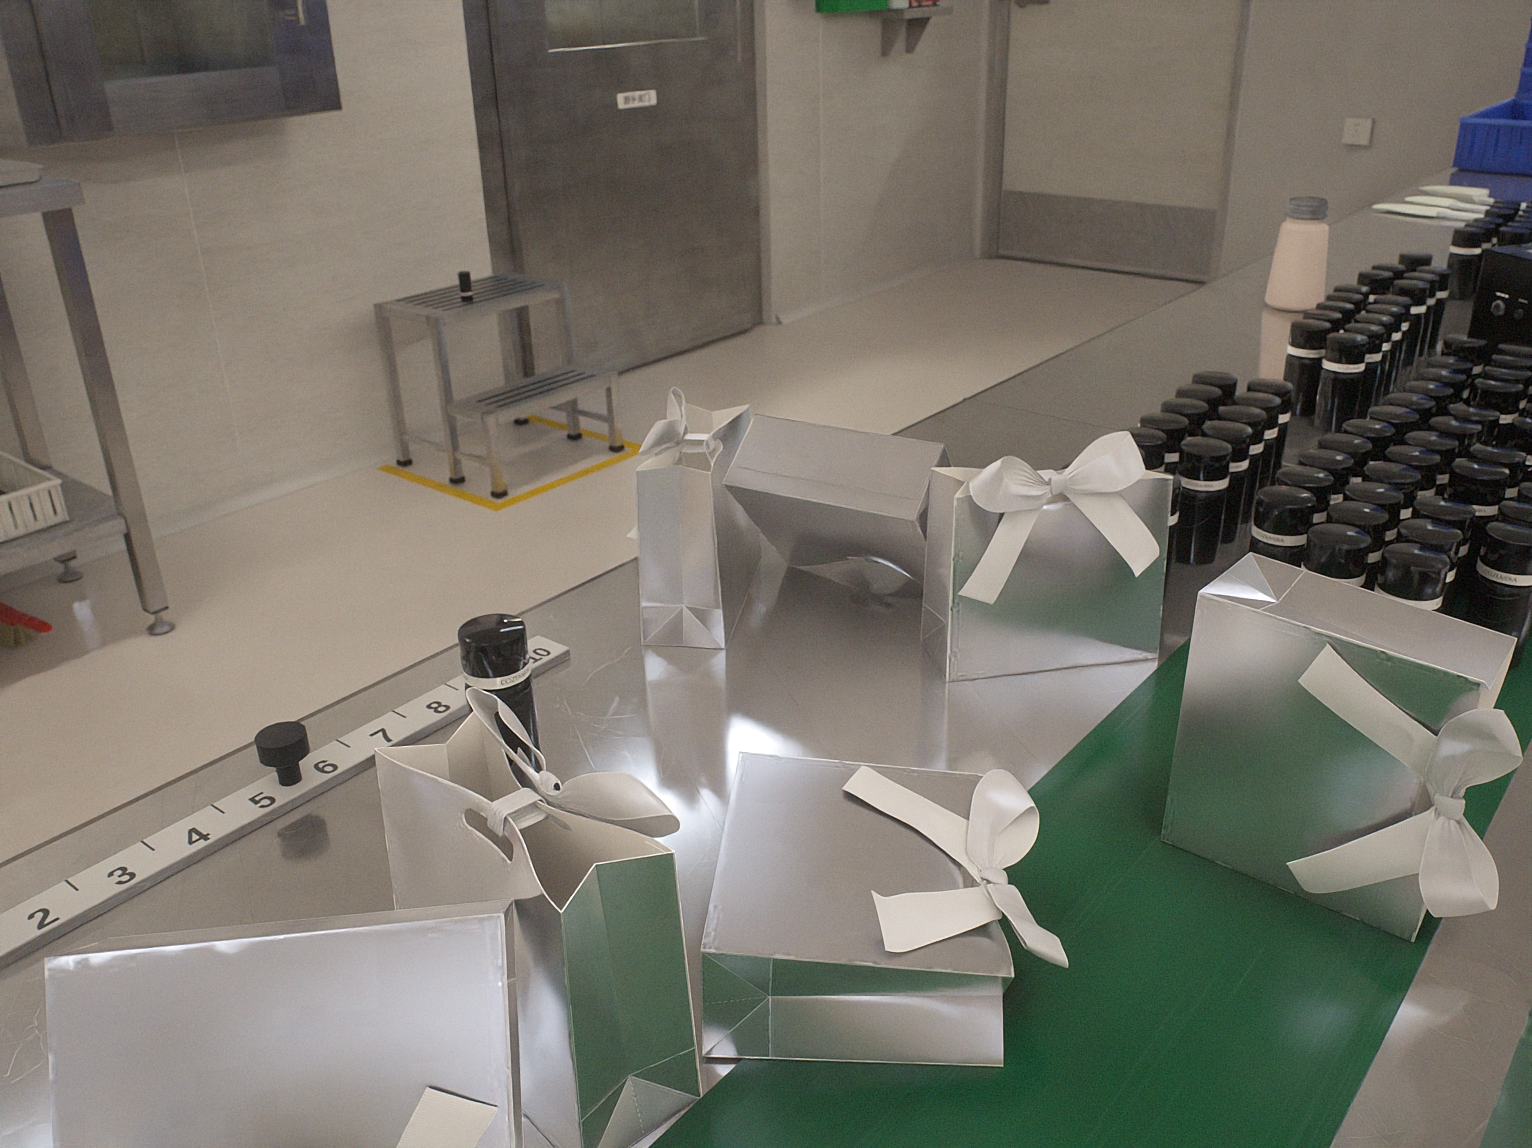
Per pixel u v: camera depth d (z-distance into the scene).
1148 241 4.995
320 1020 0.326
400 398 3.229
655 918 0.376
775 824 0.466
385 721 0.613
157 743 2.124
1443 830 0.447
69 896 0.500
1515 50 3.959
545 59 3.452
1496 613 0.628
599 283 3.815
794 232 4.467
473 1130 0.326
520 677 0.559
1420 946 0.464
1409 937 0.466
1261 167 4.570
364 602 2.586
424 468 3.277
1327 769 0.467
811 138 4.408
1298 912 0.482
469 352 3.505
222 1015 0.323
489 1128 0.329
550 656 0.667
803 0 4.197
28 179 2.125
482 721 0.405
